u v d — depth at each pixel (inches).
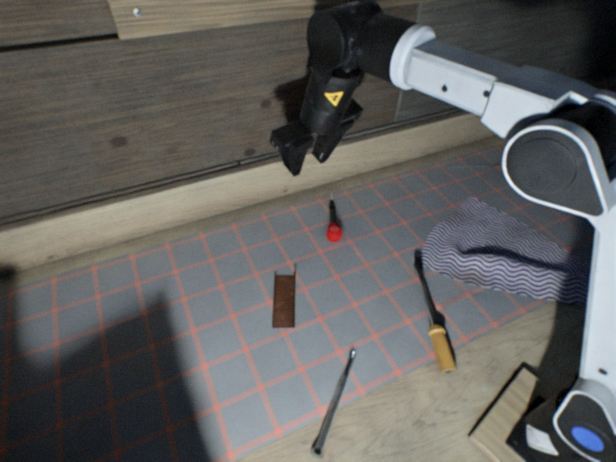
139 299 24.59
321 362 22.16
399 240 28.97
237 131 27.02
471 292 25.93
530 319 24.69
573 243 29.43
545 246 29.03
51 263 26.34
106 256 26.93
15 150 21.57
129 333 22.95
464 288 26.14
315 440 19.37
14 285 25.01
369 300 25.19
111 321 23.45
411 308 24.88
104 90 21.50
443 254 28.00
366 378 21.61
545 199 11.69
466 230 29.86
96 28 19.45
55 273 25.78
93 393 20.50
